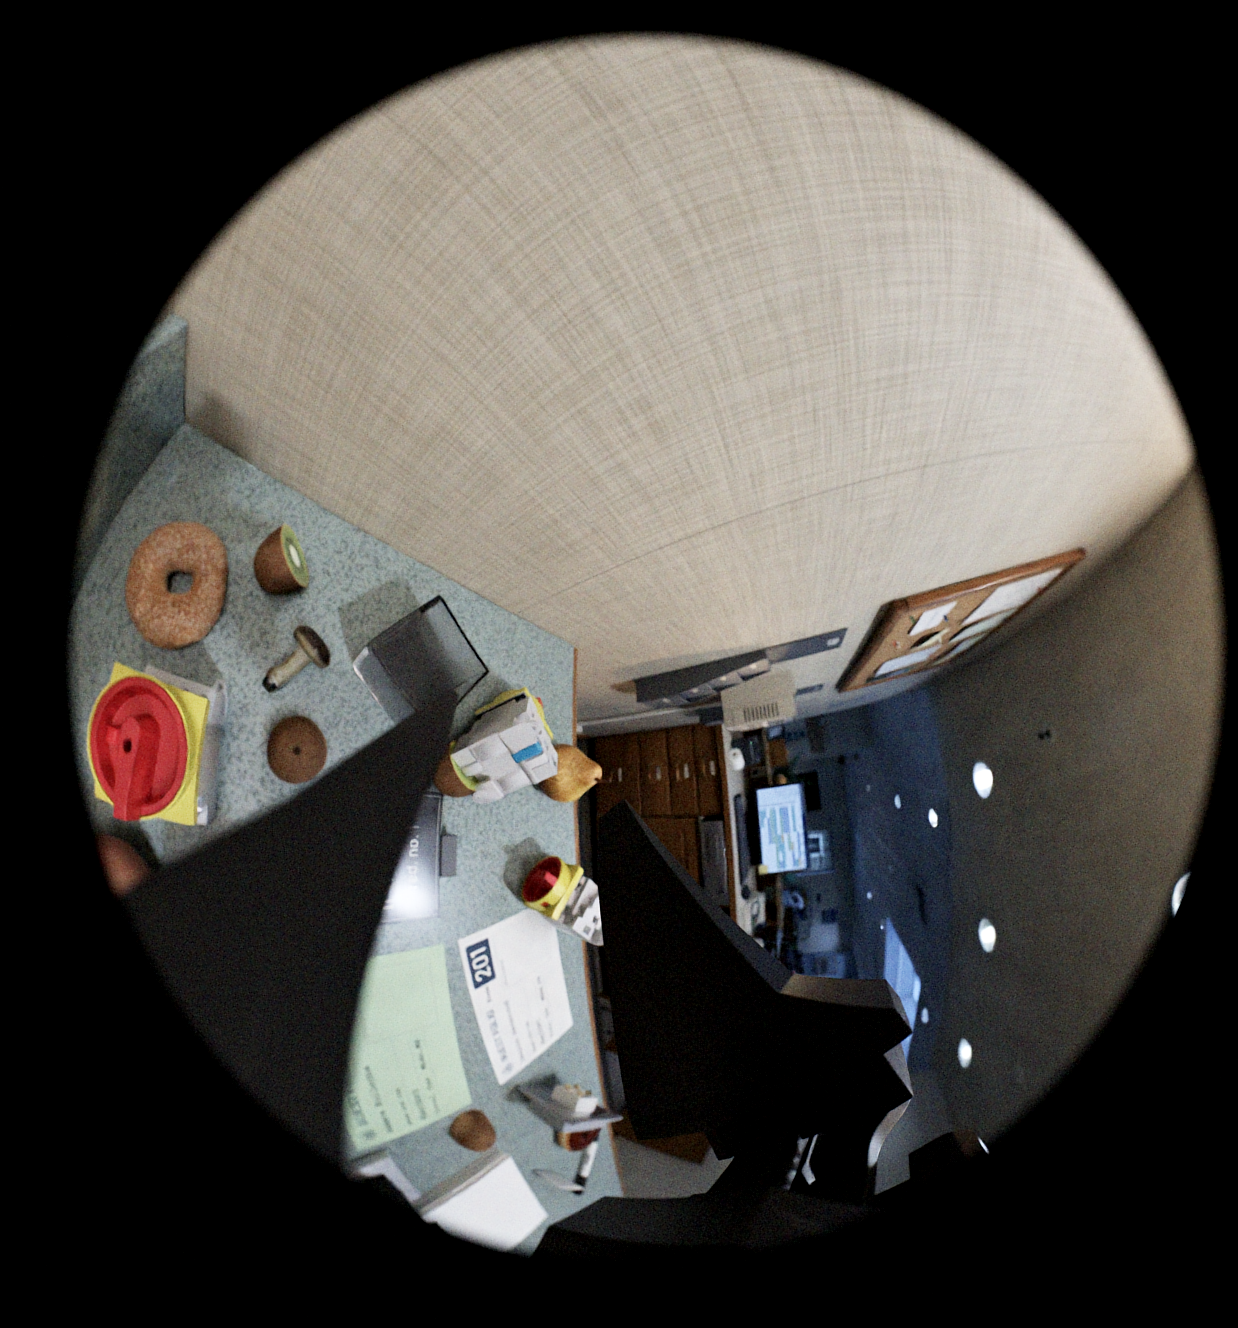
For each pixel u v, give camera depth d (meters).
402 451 0.148
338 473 0.141
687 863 1.250
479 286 0.075
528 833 0.310
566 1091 0.138
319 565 0.158
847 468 0.191
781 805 1.400
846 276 0.069
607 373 0.134
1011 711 0.692
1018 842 0.543
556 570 0.307
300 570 0.131
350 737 0.167
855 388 0.129
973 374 0.085
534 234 0.059
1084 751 0.283
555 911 0.238
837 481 0.205
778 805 1.406
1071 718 0.356
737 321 0.105
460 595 0.302
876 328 0.089
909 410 0.131
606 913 0.055
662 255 0.075
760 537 0.276
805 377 0.130
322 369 0.073
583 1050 0.223
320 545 0.158
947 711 1.269
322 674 0.154
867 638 0.552
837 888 6.072
